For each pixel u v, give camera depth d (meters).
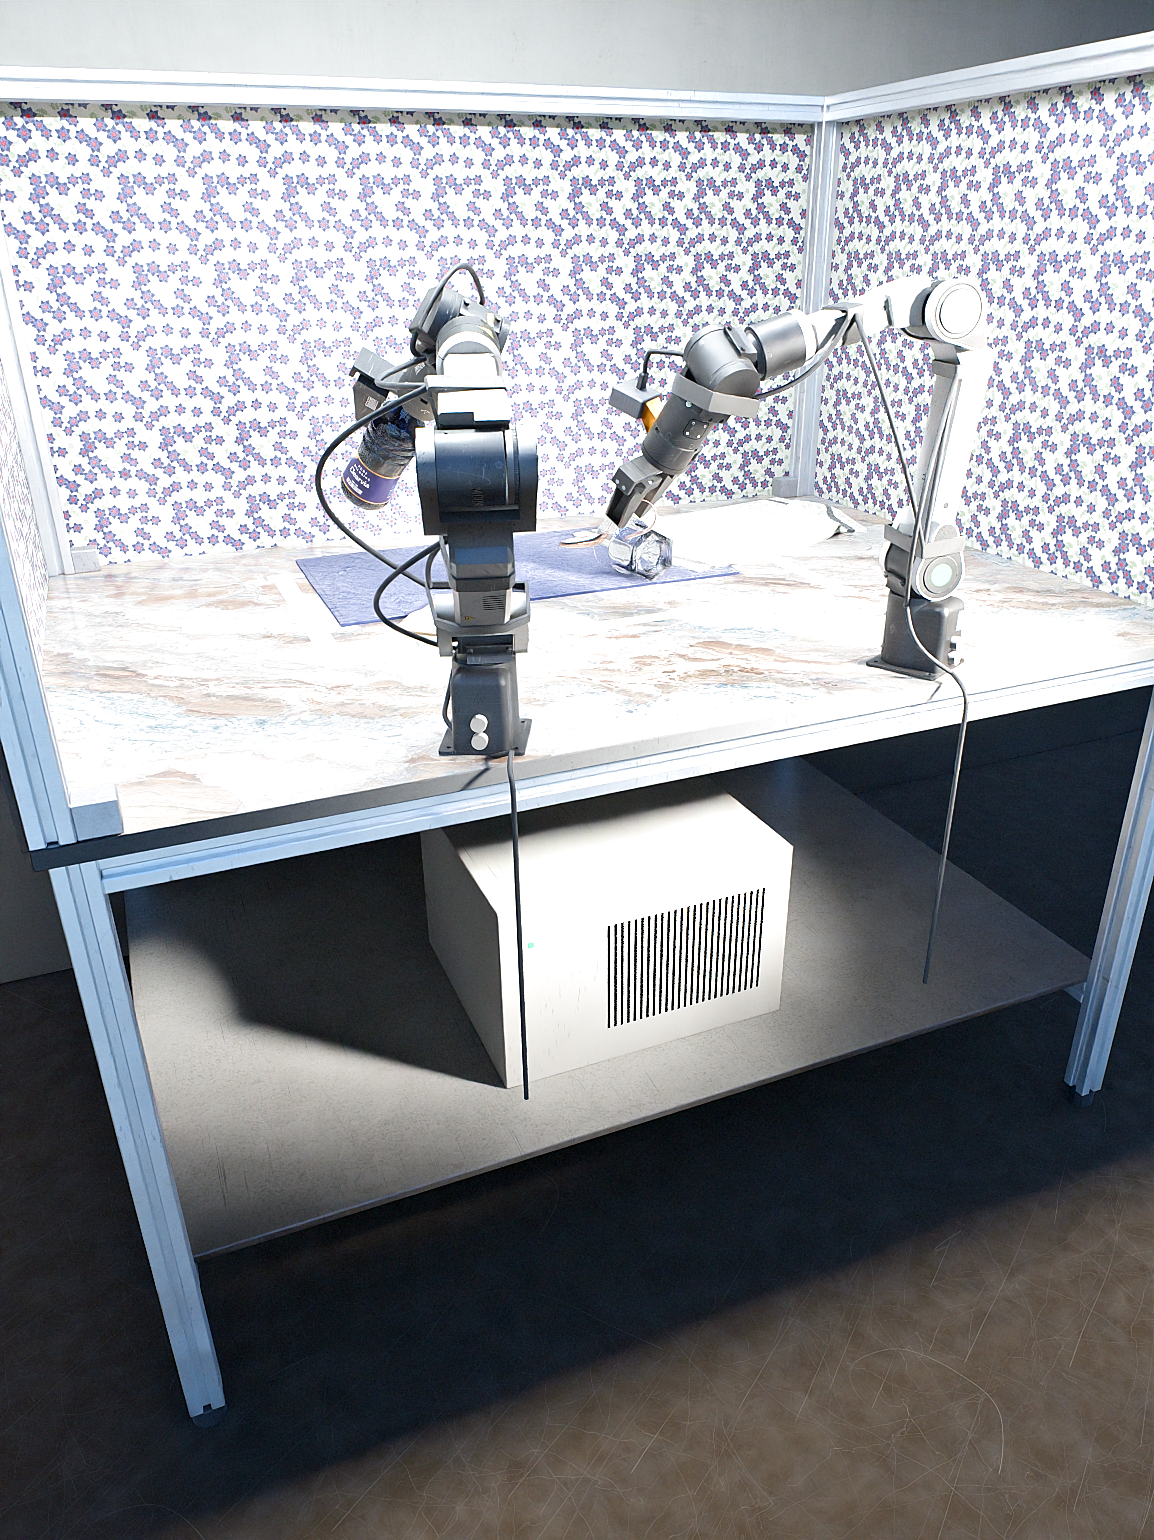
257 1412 1.355
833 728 1.282
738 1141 1.758
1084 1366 1.396
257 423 1.853
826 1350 1.423
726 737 1.213
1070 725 3.068
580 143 1.874
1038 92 1.588
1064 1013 2.038
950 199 1.785
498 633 1.097
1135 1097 1.835
